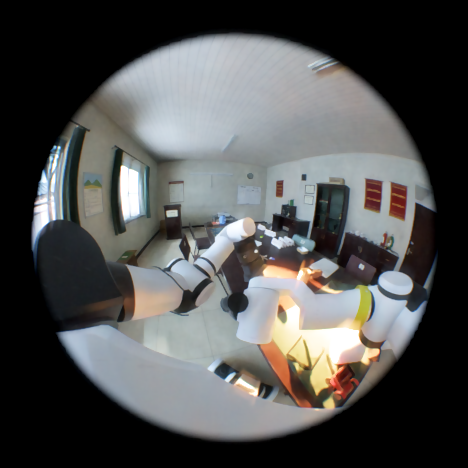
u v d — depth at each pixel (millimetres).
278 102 864
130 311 85
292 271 890
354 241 1658
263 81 481
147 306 115
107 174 929
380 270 973
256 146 2811
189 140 2268
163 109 842
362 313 74
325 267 873
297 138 1882
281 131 1756
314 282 728
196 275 261
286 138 2025
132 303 91
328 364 170
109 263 86
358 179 1501
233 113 1302
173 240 3451
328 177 2366
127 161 1444
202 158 3937
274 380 433
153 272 168
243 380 238
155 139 1744
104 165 778
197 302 230
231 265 987
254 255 420
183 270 261
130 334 636
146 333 750
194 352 715
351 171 1618
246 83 555
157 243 3160
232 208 5256
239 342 875
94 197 737
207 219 5031
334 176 2167
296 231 3267
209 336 924
